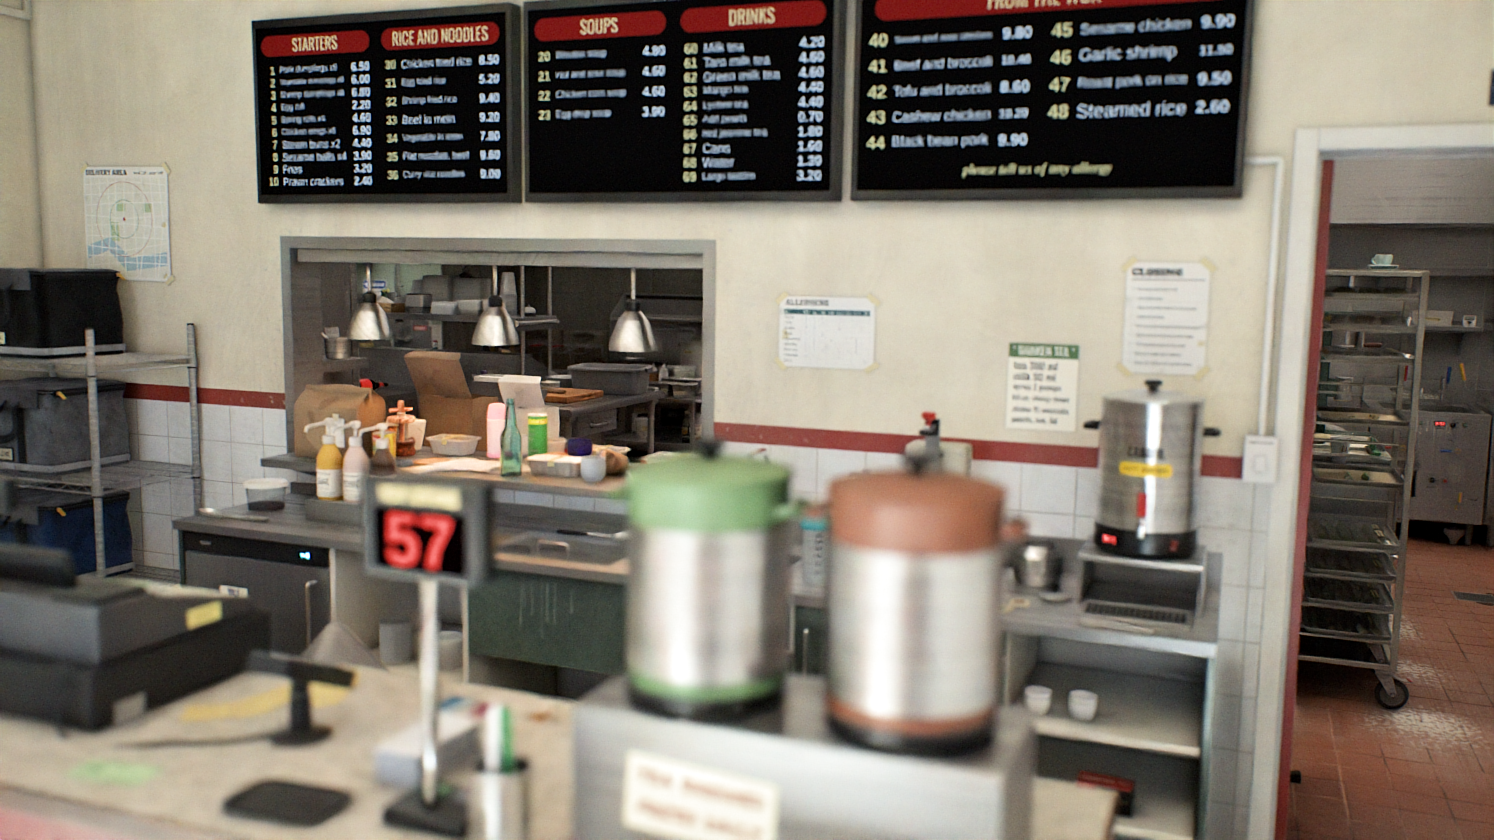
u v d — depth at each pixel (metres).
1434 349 8.677
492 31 3.915
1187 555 3.141
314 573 3.829
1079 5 3.252
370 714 2.182
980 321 3.503
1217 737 3.385
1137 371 3.355
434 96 4.021
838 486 1.564
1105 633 2.924
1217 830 3.412
